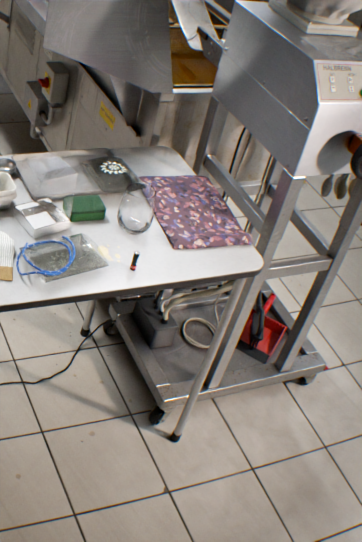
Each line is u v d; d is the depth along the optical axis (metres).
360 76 1.608
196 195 1.931
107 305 2.654
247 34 1.801
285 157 1.722
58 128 2.853
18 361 2.405
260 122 1.804
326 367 2.409
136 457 2.141
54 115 2.879
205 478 2.095
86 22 1.827
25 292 1.582
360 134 1.665
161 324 2.316
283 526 1.972
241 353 2.370
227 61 1.910
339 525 1.977
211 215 1.865
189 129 2.151
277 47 1.689
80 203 1.802
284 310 2.520
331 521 1.988
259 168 2.339
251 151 2.279
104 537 1.920
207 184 1.976
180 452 2.166
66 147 2.799
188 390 2.194
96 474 2.083
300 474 2.122
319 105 1.578
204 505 2.020
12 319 2.554
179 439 2.193
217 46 2.168
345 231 1.918
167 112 2.087
